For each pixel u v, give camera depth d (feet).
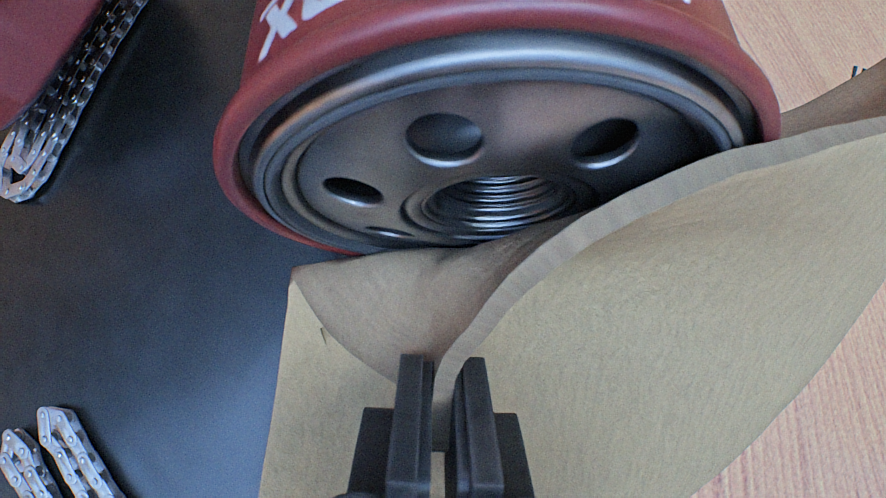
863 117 0.559
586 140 0.270
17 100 0.393
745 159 0.208
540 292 0.409
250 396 0.432
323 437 0.396
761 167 0.205
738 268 0.344
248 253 0.462
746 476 0.733
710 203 0.242
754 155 0.207
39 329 0.451
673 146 0.228
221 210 0.472
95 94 0.513
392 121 0.206
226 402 0.431
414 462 0.242
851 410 0.771
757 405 0.416
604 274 0.382
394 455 0.246
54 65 0.393
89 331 0.449
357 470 0.267
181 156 0.488
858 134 0.205
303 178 0.265
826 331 0.386
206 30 0.524
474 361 0.336
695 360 0.406
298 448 0.391
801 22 0.879
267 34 0.199
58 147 0.488
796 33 0.872
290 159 0.233
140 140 0.495
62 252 0.469
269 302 0.451
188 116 0.498
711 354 0.402
